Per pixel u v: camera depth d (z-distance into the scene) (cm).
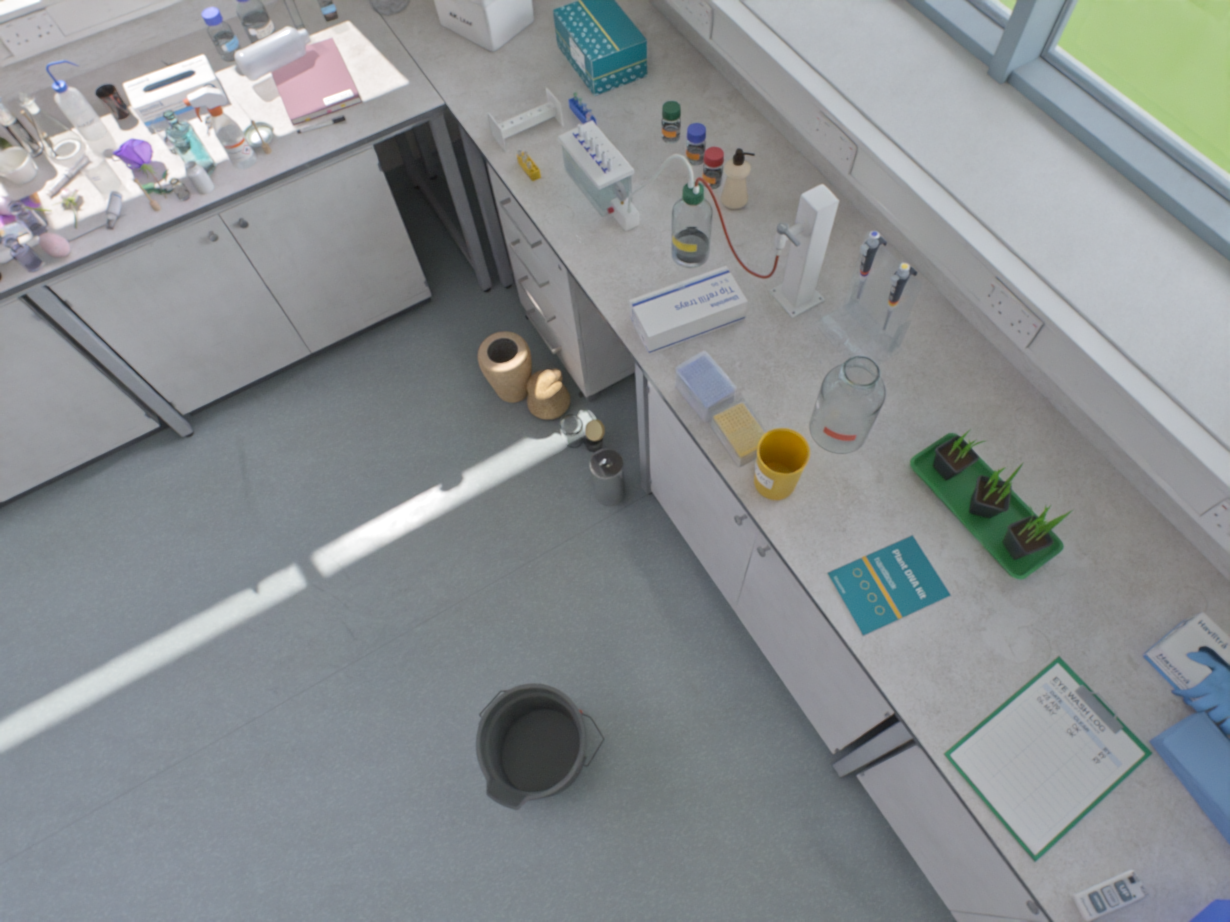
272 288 268.0
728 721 246.5
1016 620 167.1
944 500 176.4
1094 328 167.8
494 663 256.7
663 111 223.8
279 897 228.8
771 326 202.2
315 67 248.3
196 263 245.7
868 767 221.6
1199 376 161.3
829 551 175.2
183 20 257.3
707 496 215.1
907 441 186.5
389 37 257.0
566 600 265.2
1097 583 170.1
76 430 270.1
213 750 247.4
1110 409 167.1
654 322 194.7
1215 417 157.1
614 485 264.7
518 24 253.4
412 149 339.7
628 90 242.5
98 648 262.9
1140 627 165.7
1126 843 148.1
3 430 255.0
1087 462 182.7
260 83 249.1
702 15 225.5
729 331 201.9
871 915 222.3
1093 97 192.4
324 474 288.9
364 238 272.3
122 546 278.9
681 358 198.8
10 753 248.9
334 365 309.9
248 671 258.0
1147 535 174.5
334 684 255.3
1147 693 159.8
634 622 261.2
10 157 232.3
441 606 265.6
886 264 209.9
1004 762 154.5
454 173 268.5
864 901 223.8
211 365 279.4
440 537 276.6
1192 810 150.2
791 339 200.3
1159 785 152.3
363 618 264.6
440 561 272.7
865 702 184.4
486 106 241.3
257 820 238.1
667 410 208.7
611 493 269.2
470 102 242.3
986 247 178.3
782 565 188.5
